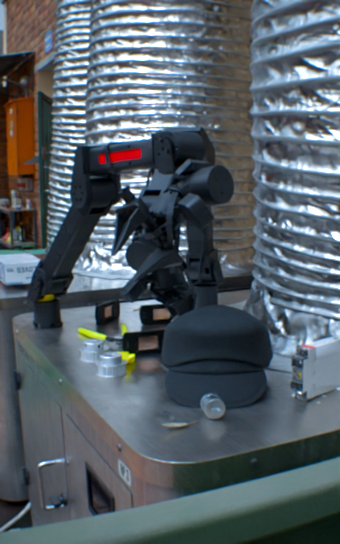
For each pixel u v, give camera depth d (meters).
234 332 0.980
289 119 1.152
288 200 1.204
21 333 1.448
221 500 0.518
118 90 2.187
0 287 2.005
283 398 0.977
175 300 1.339
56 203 3.297
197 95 2.125
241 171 2.246
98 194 1.267
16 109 6.987
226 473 0.782
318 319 1.181
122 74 2.163
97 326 1.473
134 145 1.157
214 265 1.575
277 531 0.524
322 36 1.063
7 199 8.159
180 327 1.006
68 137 3.153
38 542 0.455
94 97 2.273
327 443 0.841
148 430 0.868
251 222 2.311
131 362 1.180
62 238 1.357
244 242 2.289
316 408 0.928
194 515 0.496
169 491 0.776
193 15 2.089
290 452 0.818
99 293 1.940
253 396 0.960
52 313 1.458
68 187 3.210
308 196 1.151
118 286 1.978
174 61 2.103
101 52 2.225
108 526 0.480
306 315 1.207
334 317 1.157
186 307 1.367
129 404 0.971
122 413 0.933
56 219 3.317
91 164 1.255
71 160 3.170
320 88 1.080
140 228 1.345
